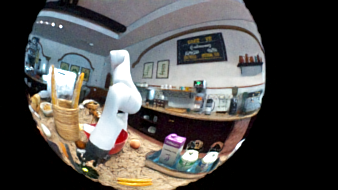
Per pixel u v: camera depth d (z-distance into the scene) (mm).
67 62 5319
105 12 2944
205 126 1264
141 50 4179
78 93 526
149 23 2973
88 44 5090
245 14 688
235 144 426
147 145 565
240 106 1120
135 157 391
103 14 3056
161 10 2553
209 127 1196
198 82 1774
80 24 2967
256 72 813
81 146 308
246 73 1161
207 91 1949
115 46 5250
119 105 217
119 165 279
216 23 1939
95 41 4667
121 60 485
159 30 3313
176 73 2738
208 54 2083
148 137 2125
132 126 2738
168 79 2895
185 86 2442
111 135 193
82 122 694
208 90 1935
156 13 2693
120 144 373
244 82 1184
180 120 1682
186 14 2195
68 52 5285
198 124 1385
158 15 2599
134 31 3579
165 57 3159
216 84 1817
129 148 493
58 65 4724
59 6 1534
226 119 973
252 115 403
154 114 2921
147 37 3954
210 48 2055
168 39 3154
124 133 527
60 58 4704
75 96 504
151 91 2837
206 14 1895
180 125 1644
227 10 1275
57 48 4515
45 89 1650
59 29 2926
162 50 3316
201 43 2273
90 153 154
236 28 1343
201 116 1417
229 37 1626
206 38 2167
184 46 2675
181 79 2579
